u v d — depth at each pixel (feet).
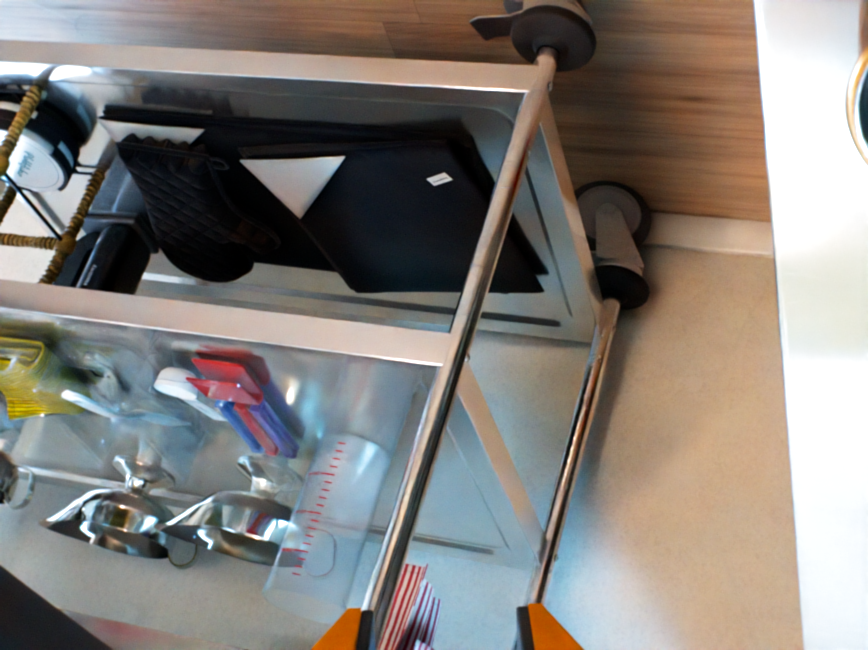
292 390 4.846
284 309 6.937
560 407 6.269
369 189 5.560
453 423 4.652
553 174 5.173
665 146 6.197
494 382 6.421
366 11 5.968
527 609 0.747
